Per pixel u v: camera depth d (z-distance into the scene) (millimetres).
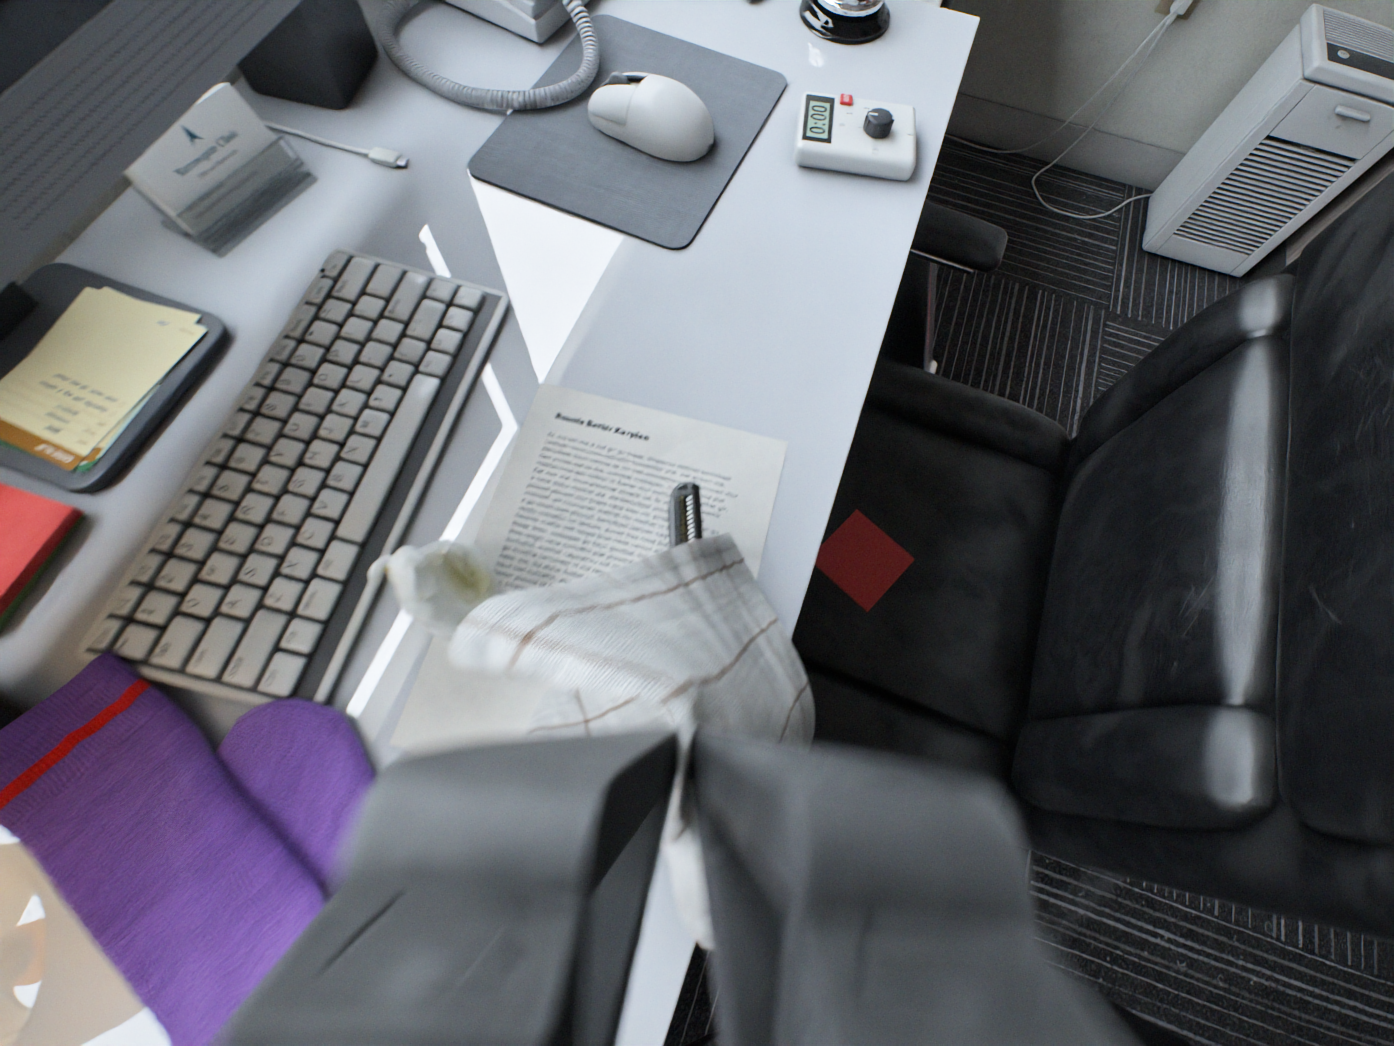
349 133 481
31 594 339
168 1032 265
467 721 325
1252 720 325
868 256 459
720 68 527
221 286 421
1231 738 326
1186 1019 922
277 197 453
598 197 464
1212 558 378
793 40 550
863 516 617
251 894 277
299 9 428
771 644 316
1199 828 340
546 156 478
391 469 364
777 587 361
